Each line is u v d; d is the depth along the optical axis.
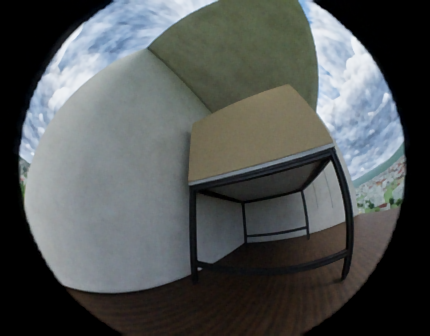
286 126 0.669
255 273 0.447
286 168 0.602
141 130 0.794
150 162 0.815
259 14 0.458
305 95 1.638
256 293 0.390
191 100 1.654
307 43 0.636
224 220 1.536
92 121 0.434
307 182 1.104
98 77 0.415
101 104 0.486
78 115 0.333
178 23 0.647
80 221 0.274
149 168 0.794
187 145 1.285
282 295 0.283
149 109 0.899
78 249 0.185
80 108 0.338
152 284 0.434
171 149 1.051
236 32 0.823
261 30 0.721
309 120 0.578
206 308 0.289
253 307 0.255
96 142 0.462
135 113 0.758
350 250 0.173
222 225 1.453
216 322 0.168
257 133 0.780
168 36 0.820
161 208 0.785
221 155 0.883
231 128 0.932
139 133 0.773
